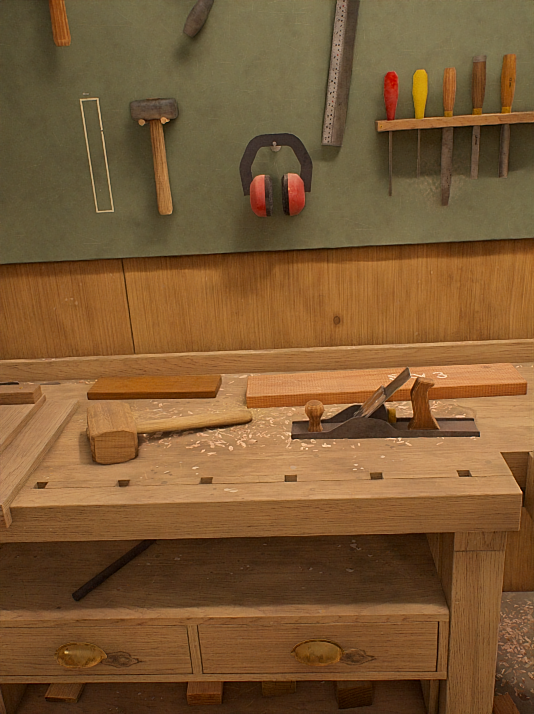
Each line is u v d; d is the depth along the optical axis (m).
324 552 1.407
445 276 1.741
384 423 1.280
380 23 1.520
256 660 1.283
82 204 1.696
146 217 1.701
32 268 1.782
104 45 1.561
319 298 1.777
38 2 1.535
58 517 1.149
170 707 1.474
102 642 1.284
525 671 1.809
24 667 1.316
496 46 1.526
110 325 1.830
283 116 1.600
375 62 1.549
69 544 1.486
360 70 1.557
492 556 1.175
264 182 1.578
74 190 1.684
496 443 1.248
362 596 1.278
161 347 1.847
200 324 1.818
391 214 1.671
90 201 1.693
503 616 2.001
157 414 1.452
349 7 1.495
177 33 1.546
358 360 1.769
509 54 1.494
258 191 1.575
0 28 1.558
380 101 1.579
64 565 1.418
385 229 1.685
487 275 1.735
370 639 1.253
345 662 1.275
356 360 1.769
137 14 1.535
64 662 1.275
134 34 1.550
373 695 1.471
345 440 1.293
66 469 1.252
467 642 1.245
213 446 1.300
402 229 1.684
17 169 1.672
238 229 1.702
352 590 1.295
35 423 1.404
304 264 1.746
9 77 1.596
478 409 1.383
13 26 1.555
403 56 1.542
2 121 1.632
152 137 1.595
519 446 1.232
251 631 1.258
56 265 1.776
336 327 1.804
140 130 1.626
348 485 1.144
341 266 1.743
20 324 1.840
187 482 1.184
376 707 1.442
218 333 1.825
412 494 1.107
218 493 1.144
